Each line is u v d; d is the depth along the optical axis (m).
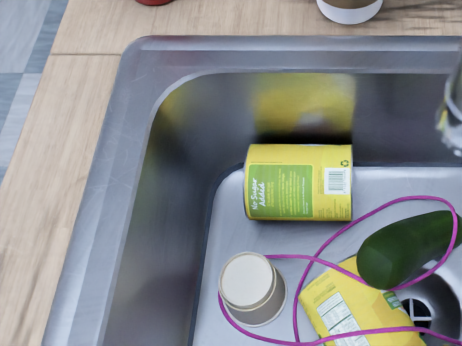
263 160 0.496
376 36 0.460
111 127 0.417
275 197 0.488
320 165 0.491
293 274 0.517
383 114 0.500
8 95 1.530
